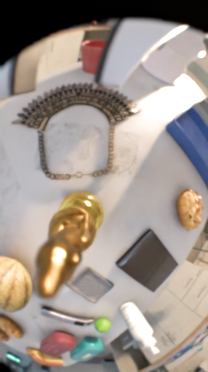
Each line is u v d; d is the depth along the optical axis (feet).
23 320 0.386
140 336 0.437
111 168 0.620
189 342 1.886
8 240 0.404
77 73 0.396
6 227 0.398
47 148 0.463
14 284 0.271
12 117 0.297
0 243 0.376
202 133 0.927
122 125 0.616
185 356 1.878
